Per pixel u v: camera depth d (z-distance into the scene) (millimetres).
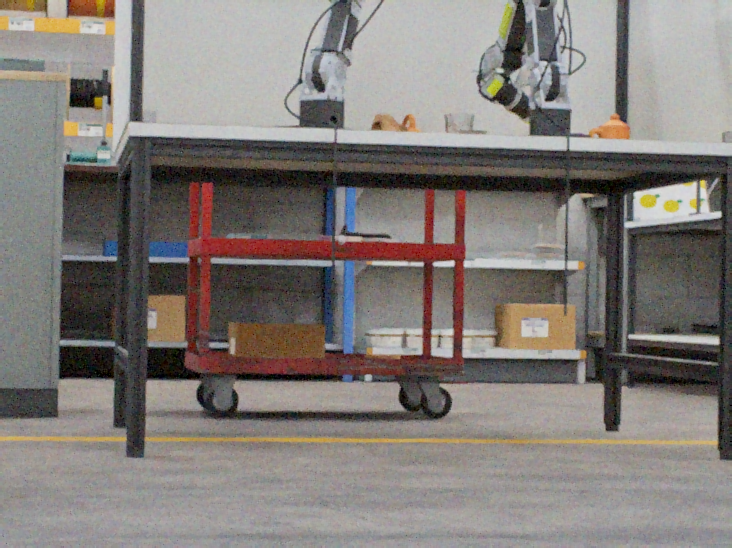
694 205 8007
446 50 5115
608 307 5138
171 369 8307
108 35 8277
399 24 5093
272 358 5381
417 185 5043
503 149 4162
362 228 8421
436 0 5112
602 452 4402
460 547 2647
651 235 8340
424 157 4131
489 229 8528
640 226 7783
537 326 8152
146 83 4973
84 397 6333
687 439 4891
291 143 4080
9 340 5286
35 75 5310
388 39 5087
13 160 5295
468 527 2884
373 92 5078
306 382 7791
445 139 4129
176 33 4988
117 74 4686
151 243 7840
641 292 8705
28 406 5293
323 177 5009
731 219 4251
